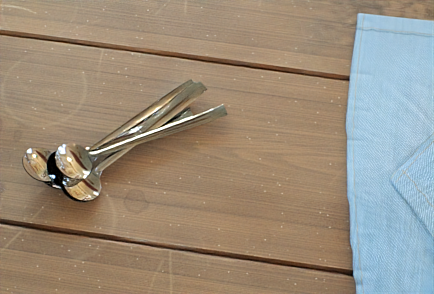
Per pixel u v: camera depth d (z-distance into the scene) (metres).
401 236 0.929
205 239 0.934
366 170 0.952
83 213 0.943
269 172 0.956
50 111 0.979
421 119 0.969
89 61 0.997
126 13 1.015
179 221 0.940
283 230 0.936
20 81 0.990
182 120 0.965
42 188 0.952
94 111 0.979
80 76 0.992
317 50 0.999
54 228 0.940
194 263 0.926
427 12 1.013
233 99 0.982
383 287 0.913
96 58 0.998
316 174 0.955
